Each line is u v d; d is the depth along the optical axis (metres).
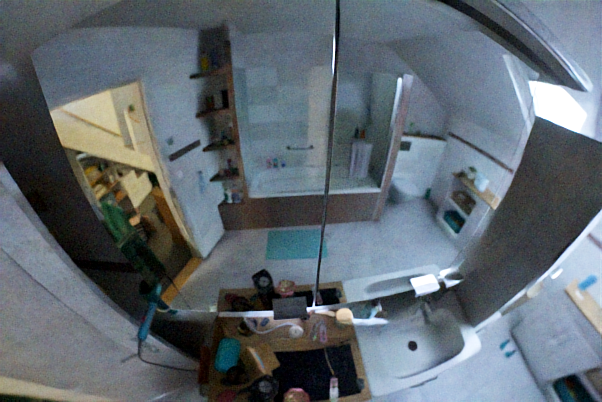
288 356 0.748
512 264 0.592
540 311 0.917
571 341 0.540
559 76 0.147
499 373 0.951
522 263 0.535
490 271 0.725
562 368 0.529
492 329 1.339
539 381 0.689
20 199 0.173
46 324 0.256
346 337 0.819
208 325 0.973
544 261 0.421
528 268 0.499
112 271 0.616
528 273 0.496
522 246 0.543
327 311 0.932
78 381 0.370
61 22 0.122
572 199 0.305
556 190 0.371
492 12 0.107
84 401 0.406
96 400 0.464
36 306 0.228
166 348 0.699
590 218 0.240
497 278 0.673
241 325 0.779
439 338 0.852
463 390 0.959
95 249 0.535
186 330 1.034
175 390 0.937
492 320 0.844
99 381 0.459
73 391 0.352
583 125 0.367
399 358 0.809
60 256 0.280
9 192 0.144
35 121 0.214
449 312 0.864
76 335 0.348
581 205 0.271
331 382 0.650
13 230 0.163
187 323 0.953
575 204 0.294
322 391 0.621
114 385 0.535
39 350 0.235
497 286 0.666
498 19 0.114
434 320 0.933
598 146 0.192
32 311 0.218
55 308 0.279
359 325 0.864
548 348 0.718
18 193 0.168
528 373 0.816
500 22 0.118
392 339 0.899
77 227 0.458
